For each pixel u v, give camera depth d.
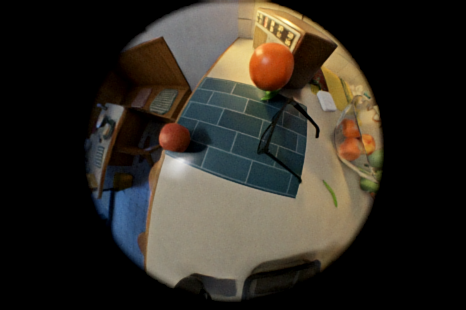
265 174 0.173
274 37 0.126
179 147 0.140
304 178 0.169
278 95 0.209
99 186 0.312
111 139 0.381
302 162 0.176
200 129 0.191
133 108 0.765
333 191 0.160
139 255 0.747
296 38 0.084
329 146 0.182
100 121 0.369
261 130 0.190
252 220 0.156
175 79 0.694
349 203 0.149
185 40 0.333
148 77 0.679
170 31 0.269
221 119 0.195
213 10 0.182
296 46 0.094
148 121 1.216
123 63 0.445
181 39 0.325
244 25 0.231
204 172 0.175
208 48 0.383
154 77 0.678
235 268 0.129
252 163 0.177
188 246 0.142
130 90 0.846
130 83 0.803
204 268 0.128
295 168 0.174
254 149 0.182
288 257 0.131
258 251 0.139
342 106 0.207
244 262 0.133
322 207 0.154
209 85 0.216
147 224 0.148
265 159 0.178
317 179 0.168
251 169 0.175
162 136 0.124
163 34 0.280
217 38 0.317
